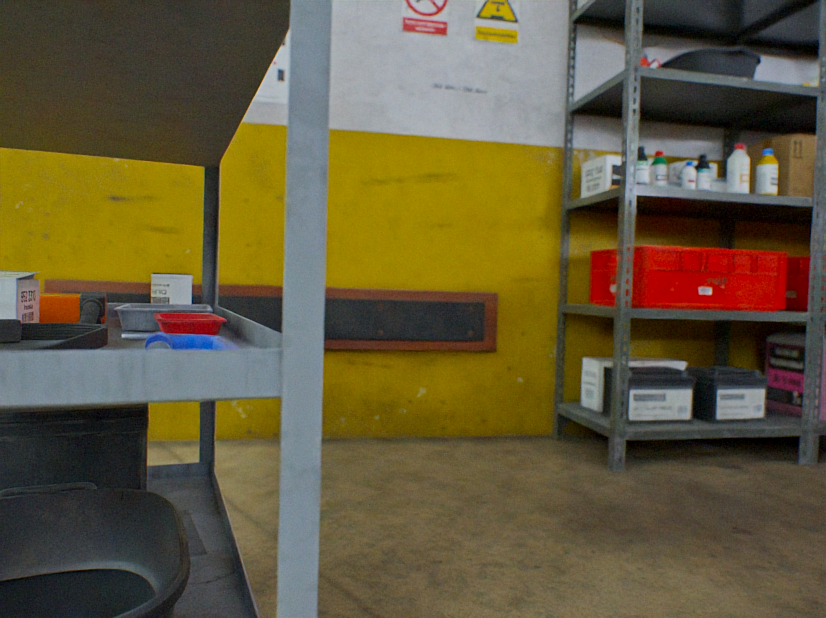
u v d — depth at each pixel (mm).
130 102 813
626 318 2075
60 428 992
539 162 2546
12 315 747
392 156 2429
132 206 2255
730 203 2395
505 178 2521
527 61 2518
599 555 1412
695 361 2722
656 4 2378
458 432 2528
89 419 1013
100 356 396
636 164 2059
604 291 2402
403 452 2256
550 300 2580
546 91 2539
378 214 2428
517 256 2544
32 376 382
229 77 704
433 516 1629
